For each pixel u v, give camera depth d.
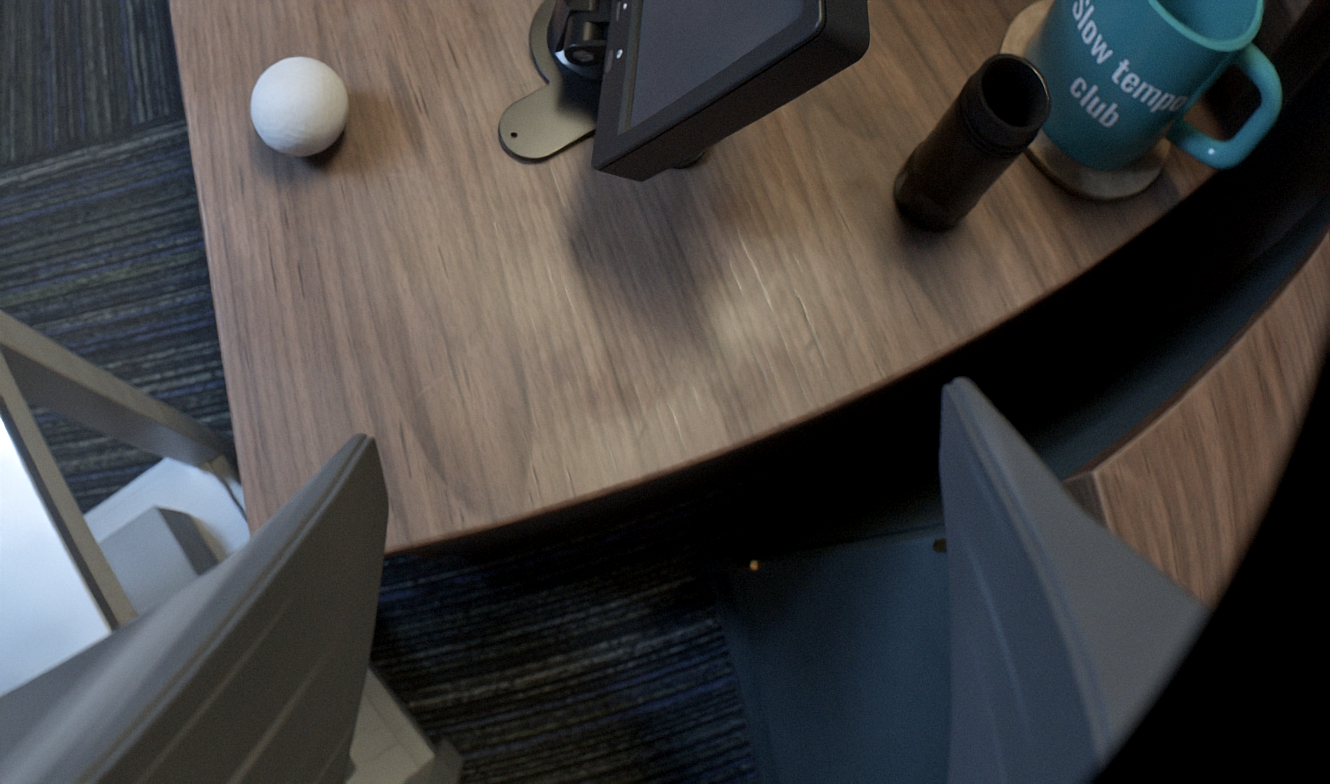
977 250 0.243
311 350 0.321
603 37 0.319
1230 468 0.108
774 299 0.268
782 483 0.741
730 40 0.222
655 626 0.707
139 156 1.290
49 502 0.389
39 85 1.441
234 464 0.875
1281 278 0.162
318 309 0.330
